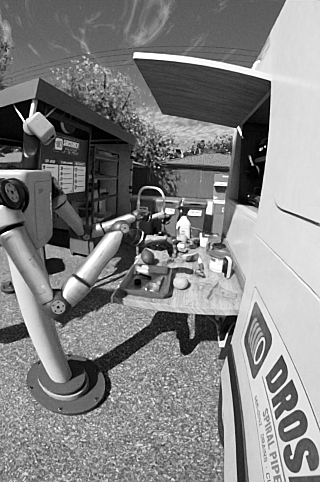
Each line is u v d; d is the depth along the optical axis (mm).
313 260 254
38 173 626
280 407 173
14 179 537
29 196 560
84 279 528
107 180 4443
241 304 589
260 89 669
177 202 3727
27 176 563
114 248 622
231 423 312
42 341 665
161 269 877
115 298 660
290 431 102
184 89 852
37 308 663
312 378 150
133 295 676
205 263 1012
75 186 2275
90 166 4461
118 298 658
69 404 602
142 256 952
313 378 148
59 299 459
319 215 257
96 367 972
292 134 377
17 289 630
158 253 1125
